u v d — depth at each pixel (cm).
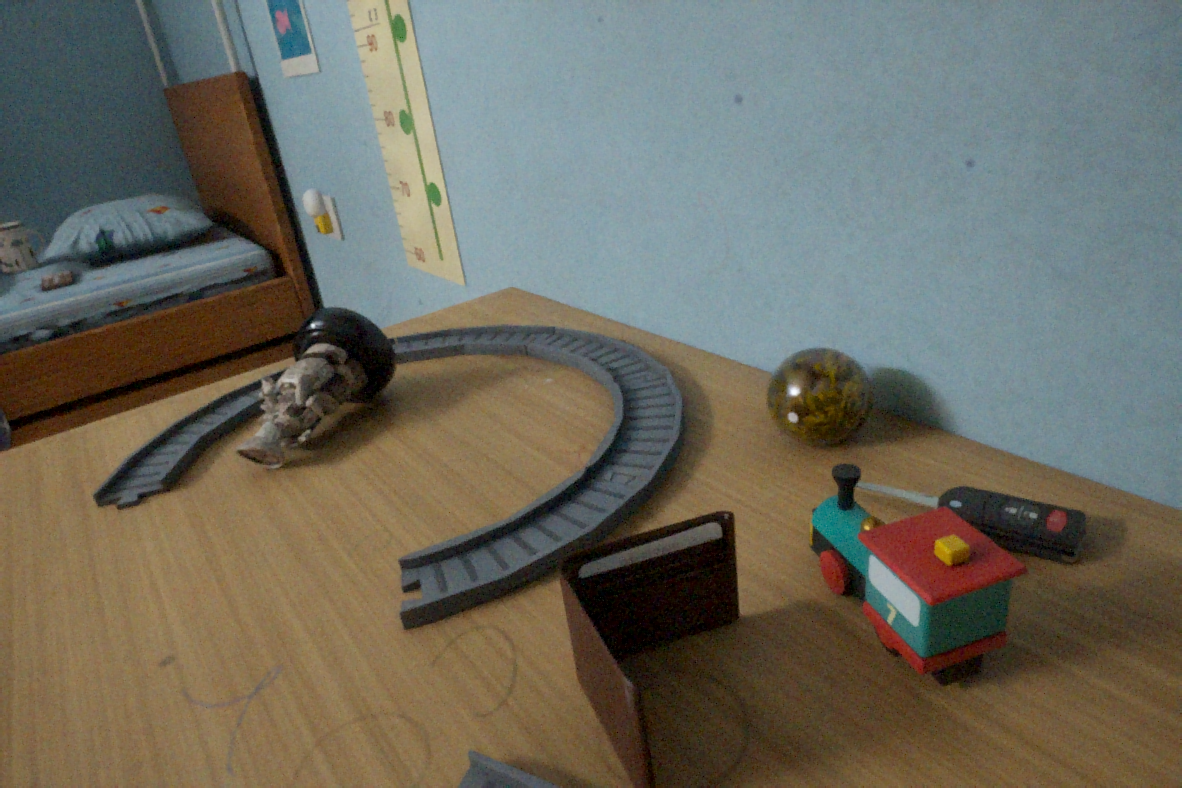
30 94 207.0
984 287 45.7
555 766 31.3
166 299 160.3
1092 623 34.4
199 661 39.8
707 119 59.2
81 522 54.8
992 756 29.1
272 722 35.3
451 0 83.9
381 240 129.1
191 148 217.8
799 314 58.6
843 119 49.5
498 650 37.8
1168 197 36.5
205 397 74.1
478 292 104.7
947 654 31.0
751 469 49.9
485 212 94.8
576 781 30.5
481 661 37.2
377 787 31.4
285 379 60.7
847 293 54.2
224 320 164.4
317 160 142.6
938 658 30.9
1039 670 32.5
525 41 75.3
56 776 33.9
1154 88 35.5
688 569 35.4
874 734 30.7
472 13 81.3
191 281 162.3
